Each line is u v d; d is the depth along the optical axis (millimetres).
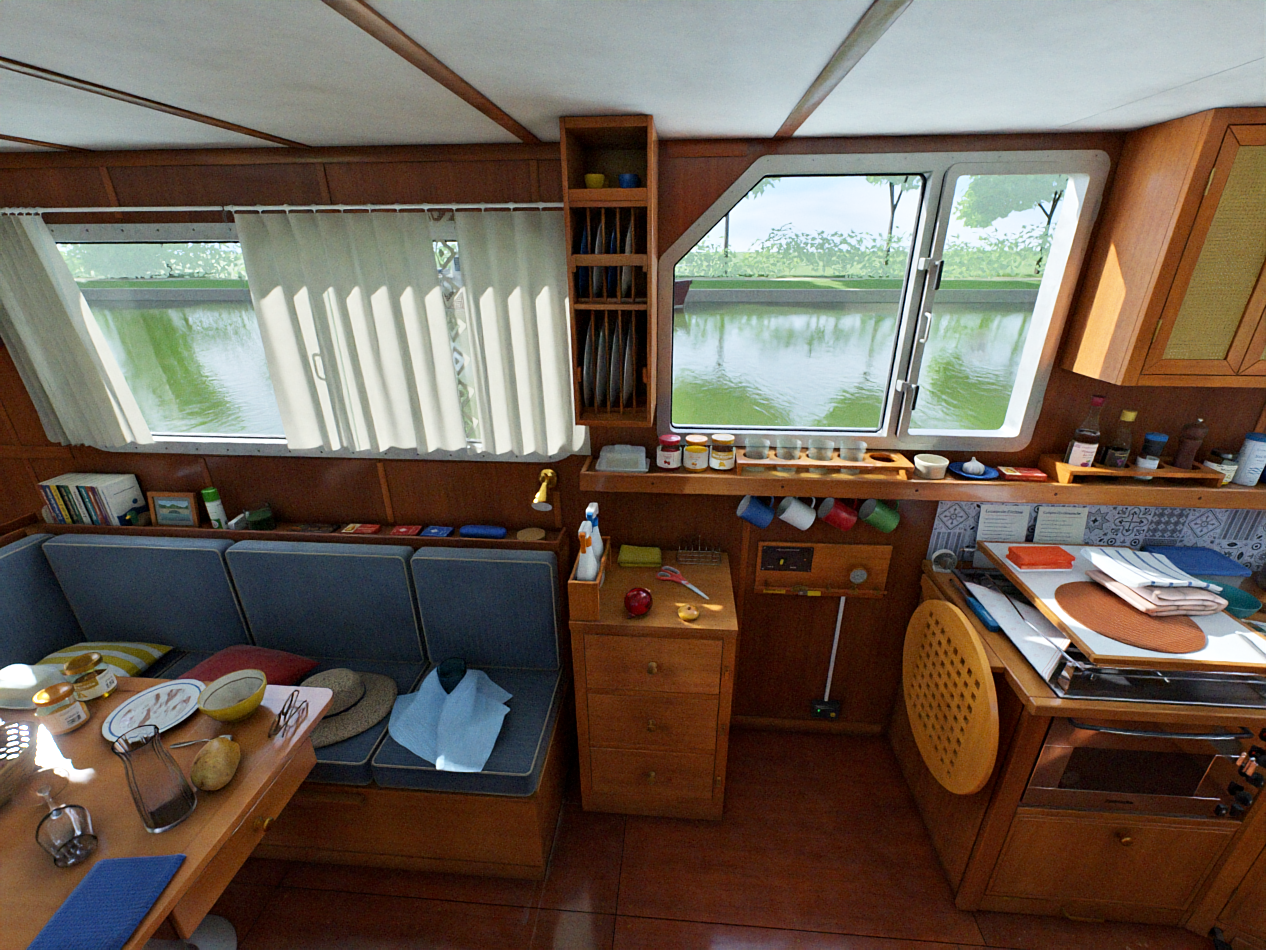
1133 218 1302
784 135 1328
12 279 1616
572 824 1799
